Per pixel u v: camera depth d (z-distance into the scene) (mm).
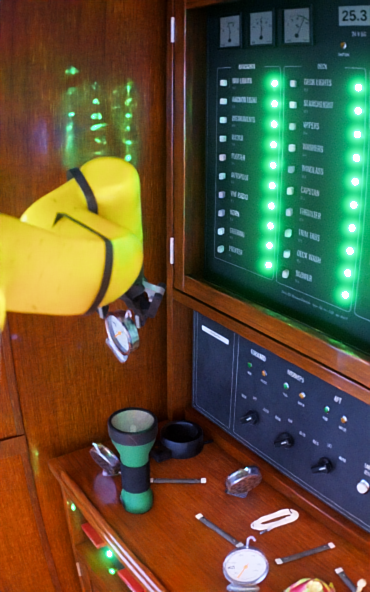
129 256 529
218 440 1128
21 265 435
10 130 863
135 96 979
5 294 435
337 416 842
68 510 1115
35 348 1018
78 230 536
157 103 1010
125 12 906
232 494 982
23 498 1099
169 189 1036
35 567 1175
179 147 982
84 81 911
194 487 1005
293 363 840
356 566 780
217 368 1105
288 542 853
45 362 1040
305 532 874
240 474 943
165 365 1219
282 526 893
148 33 948
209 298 1000
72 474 1032
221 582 771
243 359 1026
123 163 594
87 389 1116
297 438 935
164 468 1060
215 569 799
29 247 438
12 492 1078
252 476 944
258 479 962
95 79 922
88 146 958
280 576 777
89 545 1161
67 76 889
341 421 836
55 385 1068
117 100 961
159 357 1202
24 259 436
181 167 990
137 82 971
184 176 990
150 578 757
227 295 954
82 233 534
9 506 1083
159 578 780
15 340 989
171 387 1183
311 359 808
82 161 961
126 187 577
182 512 936
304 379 894
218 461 1082
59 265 453
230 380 1075
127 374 1165
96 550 1146
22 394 1029
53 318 1023
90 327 1077
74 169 587
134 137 1006
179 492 990
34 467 1094
